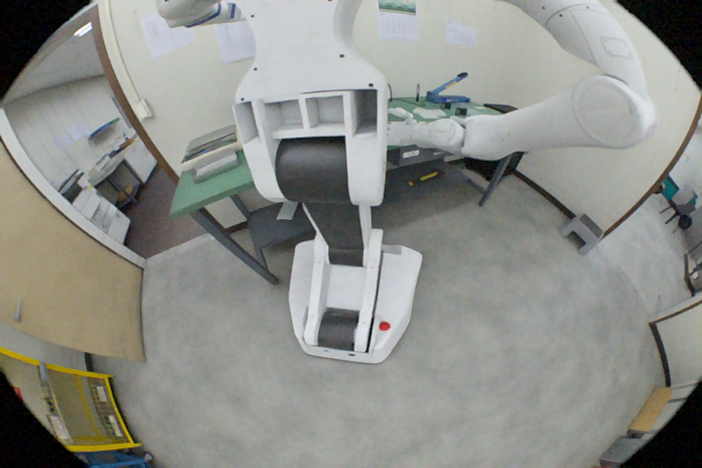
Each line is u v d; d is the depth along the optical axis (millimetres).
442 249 1322
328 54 162
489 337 926
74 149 1066
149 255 1433
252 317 1097
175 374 806
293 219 1318
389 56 812
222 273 1297
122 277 1043
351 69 178
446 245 1339
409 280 820
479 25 613
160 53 347
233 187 547
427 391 779
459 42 760
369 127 280
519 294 1062
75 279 580
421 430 620
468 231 1399
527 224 1402
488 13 492
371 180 288
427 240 1374
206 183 580
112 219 1358
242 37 478
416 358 909
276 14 107
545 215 1450
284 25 124
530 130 196
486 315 1013
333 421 694
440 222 1465
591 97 78
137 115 532
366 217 485
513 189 1673
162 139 733
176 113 666
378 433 632
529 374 723
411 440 581
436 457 470
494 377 766
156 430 438
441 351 918
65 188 695
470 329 975
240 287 1227
